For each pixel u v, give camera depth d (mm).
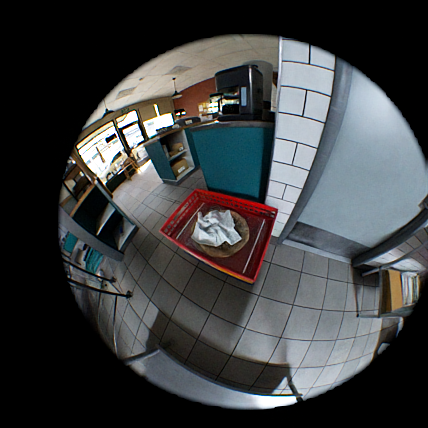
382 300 265
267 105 483
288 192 501
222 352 410
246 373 277
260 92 298
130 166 2429
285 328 532
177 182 1548
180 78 981
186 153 1526
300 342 432
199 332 503
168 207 1282
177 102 2436
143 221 1143
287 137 301
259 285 759
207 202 773
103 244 505
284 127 275
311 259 862
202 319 577
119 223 982
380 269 437
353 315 452
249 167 577
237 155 537
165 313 552
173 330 470
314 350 351
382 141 125
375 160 202
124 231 899
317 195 510
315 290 691
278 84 148
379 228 395
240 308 651
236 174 653
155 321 477
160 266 809
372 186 287
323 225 655
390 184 205
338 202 470
